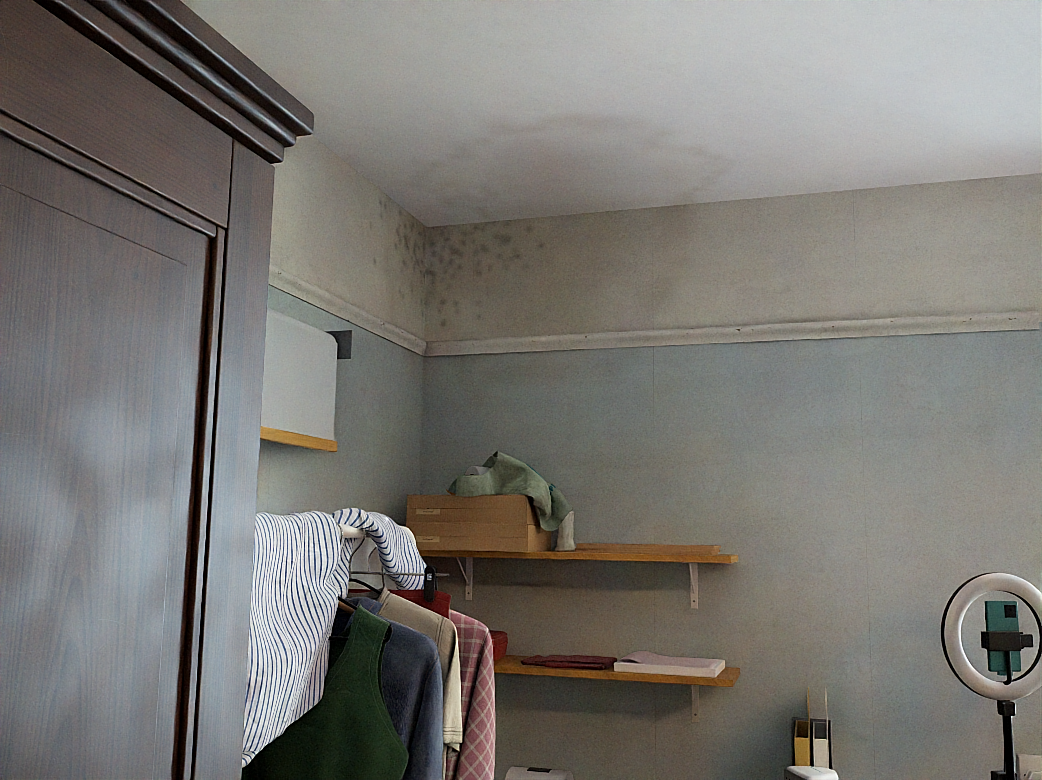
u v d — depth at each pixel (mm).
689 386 2684
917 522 2456
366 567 2532
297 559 1540
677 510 2644
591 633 2666
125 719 777
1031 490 2388
